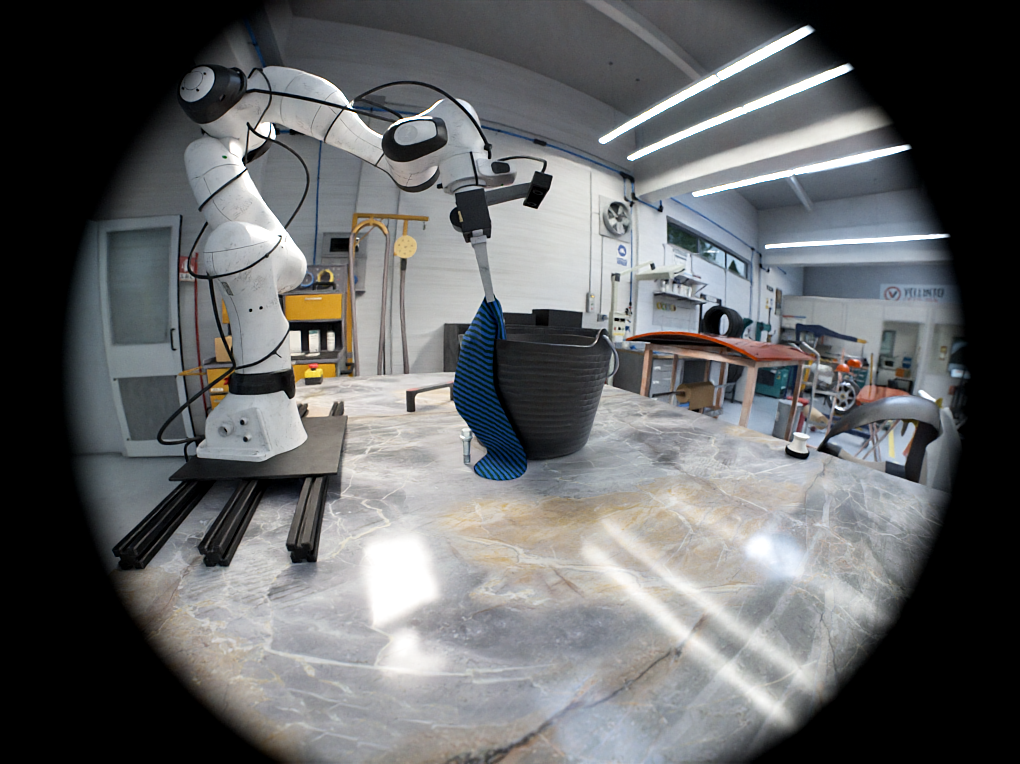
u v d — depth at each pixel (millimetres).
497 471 520
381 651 175
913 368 4472
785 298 6481
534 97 2709
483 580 275
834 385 3480
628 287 3738
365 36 1804
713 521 355
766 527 318
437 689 151
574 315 2884
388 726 117
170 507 230
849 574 199
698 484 464
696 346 1583
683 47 1882
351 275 1717
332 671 147
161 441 271
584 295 3459
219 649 130
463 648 191
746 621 187
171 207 1483
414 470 508
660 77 2400
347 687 138
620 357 3624
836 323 5223
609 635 203
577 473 527
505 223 2902
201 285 1766
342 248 2230
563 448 575
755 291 5553
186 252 1639
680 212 4010
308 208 2081
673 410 939
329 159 2048
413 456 563
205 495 310
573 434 574
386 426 709
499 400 551
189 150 286
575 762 103
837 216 3717
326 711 117
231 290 329
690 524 357
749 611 197
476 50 2275
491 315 530
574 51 2233
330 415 661
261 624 165
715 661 157
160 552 191
